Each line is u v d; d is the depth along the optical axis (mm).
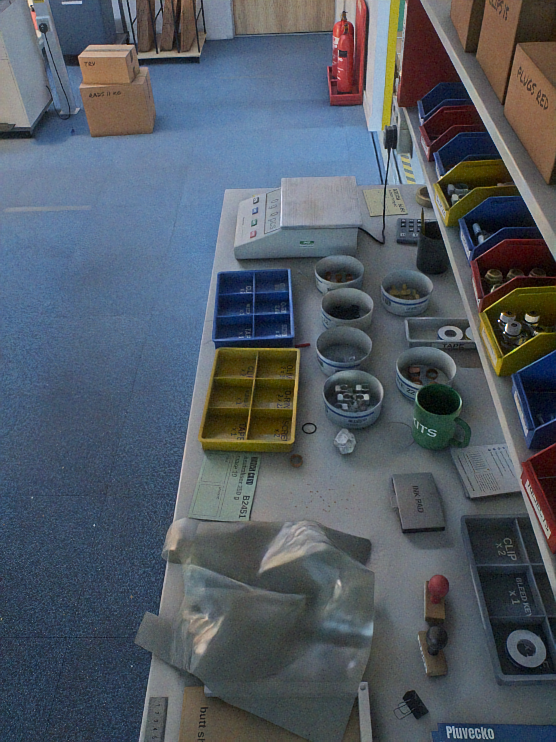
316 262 1626
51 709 1731
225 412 1243
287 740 828
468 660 904
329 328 1419
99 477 2289
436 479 1130
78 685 1773
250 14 5758
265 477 1147
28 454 2379
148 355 2751
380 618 952
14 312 3005
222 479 1145
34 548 2091
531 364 811
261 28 5836
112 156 4164
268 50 5549
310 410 1260
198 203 3678
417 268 1591
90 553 2069
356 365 1292
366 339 1346
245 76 5115
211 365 1365
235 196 1888
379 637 932
